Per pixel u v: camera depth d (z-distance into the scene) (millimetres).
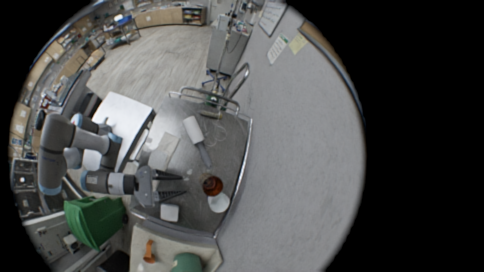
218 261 257
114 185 211
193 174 421
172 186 417
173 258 325
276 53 208
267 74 332
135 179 261
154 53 1523
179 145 433
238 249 234
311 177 107
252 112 497
